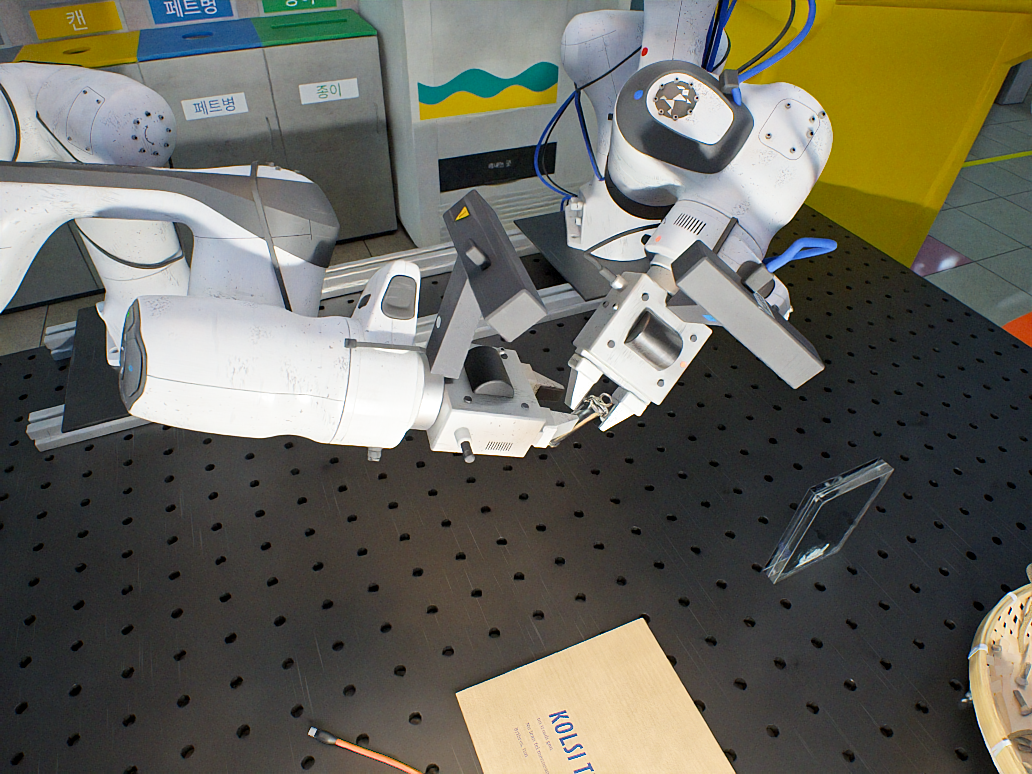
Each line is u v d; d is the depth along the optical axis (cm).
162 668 60.3
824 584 69.0
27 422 84.6
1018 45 145.4
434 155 234.8
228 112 222.4
